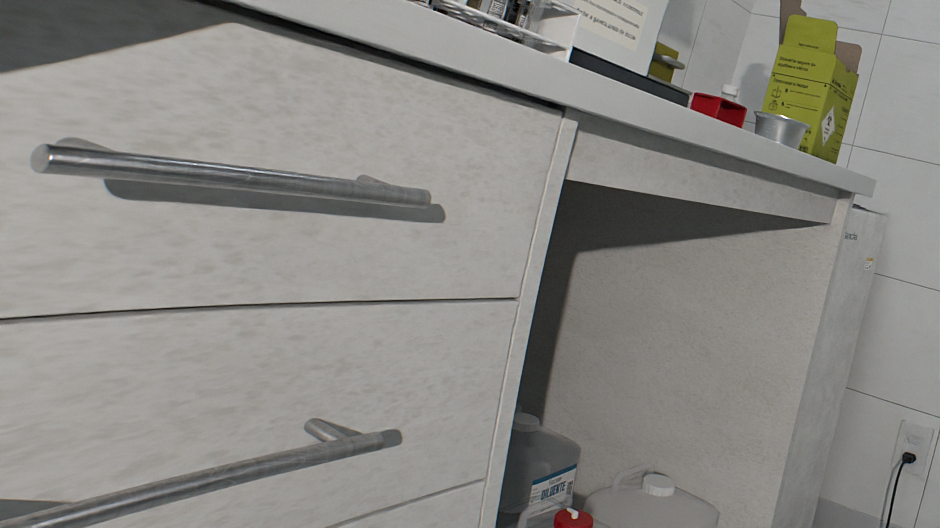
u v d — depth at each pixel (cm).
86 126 26.5
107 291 28.1
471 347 49.4
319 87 34.9
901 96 184.4
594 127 61.1
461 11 52.5
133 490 27.6
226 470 30.5
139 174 25.3
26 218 25.6
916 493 172.0
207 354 32.0
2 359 25.9
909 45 185.4
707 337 122.8
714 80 189.1
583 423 127.6
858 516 174.2
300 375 36.7
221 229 31.6
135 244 28.6
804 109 109.1
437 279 45.4
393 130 39.9
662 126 62.5
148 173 25.6
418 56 37.7
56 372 27.3
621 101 56.5
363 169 38.5
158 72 28.1
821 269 118.9
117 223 27.9
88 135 26.6
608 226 130.6
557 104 54.8
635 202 129.6
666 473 122.1
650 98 60.0
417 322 44.3
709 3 178.4
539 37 57.2
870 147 184.9
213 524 33.7
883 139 184.3
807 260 119.7
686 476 121.1
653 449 123.3
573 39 60.8
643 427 124.2
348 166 37.5
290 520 37.4
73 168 23.7
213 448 33.0
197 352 31.6
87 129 26.5
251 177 29.1
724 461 119.5
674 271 125.9
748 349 120.6
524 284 53.8
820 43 109.4
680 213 126.8
